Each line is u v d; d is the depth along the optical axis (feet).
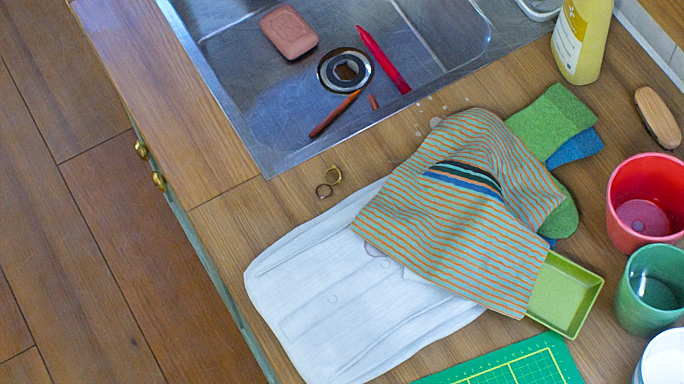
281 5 5.309
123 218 7.487
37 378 6.963
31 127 7.885
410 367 3.833
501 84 4.381
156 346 7.025
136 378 6.929
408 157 4.242
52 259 7.365
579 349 3.833
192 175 4.254
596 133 4.249
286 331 3.837
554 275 3.945
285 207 4.165
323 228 4.024
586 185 4.142
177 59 4.524
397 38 5.272
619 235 3.824
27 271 7.331
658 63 4.387
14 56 8.199
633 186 3.996
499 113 4.316
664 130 4.139
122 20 4.637
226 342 7.014
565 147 4.179
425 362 3.839
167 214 7.484
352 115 5.075
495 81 4.390
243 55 5.267
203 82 4.462
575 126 4.195
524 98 4.344
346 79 5.161
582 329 3.867
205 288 7.203
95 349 7.037
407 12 5.293
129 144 7.772
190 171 4.263
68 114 7.922
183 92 4.443
